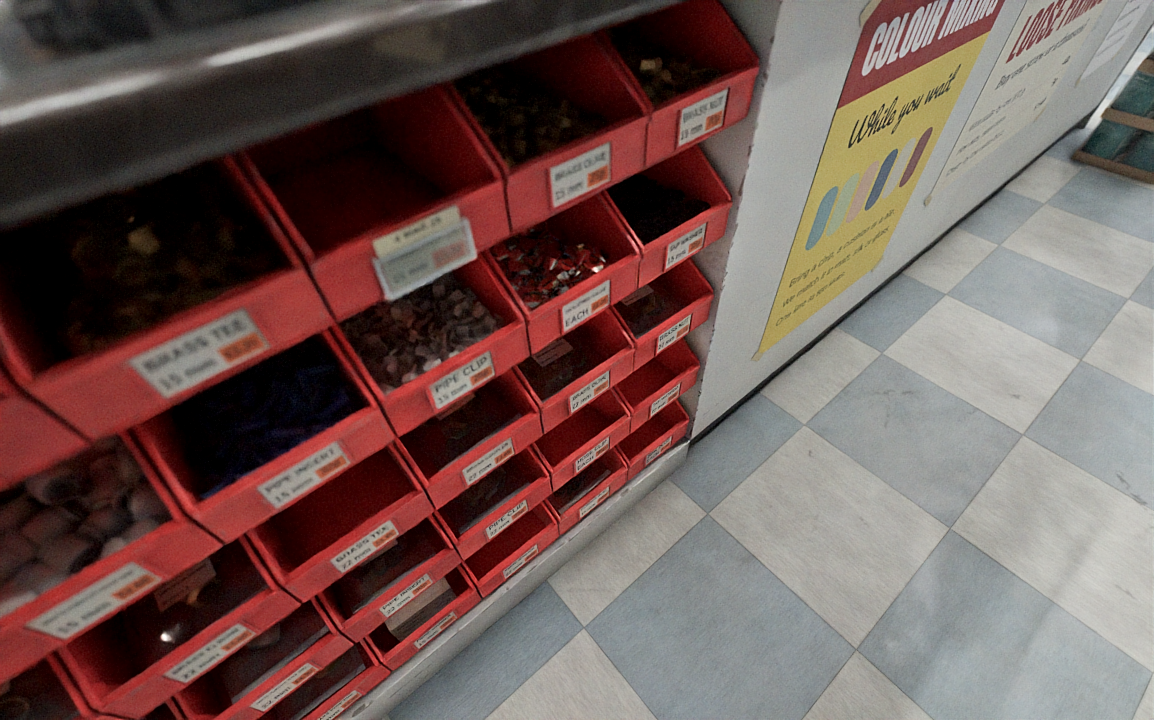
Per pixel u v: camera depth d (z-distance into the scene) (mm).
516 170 402
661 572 926
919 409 1129
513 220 428
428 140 456
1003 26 854
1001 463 1038
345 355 477
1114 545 926
